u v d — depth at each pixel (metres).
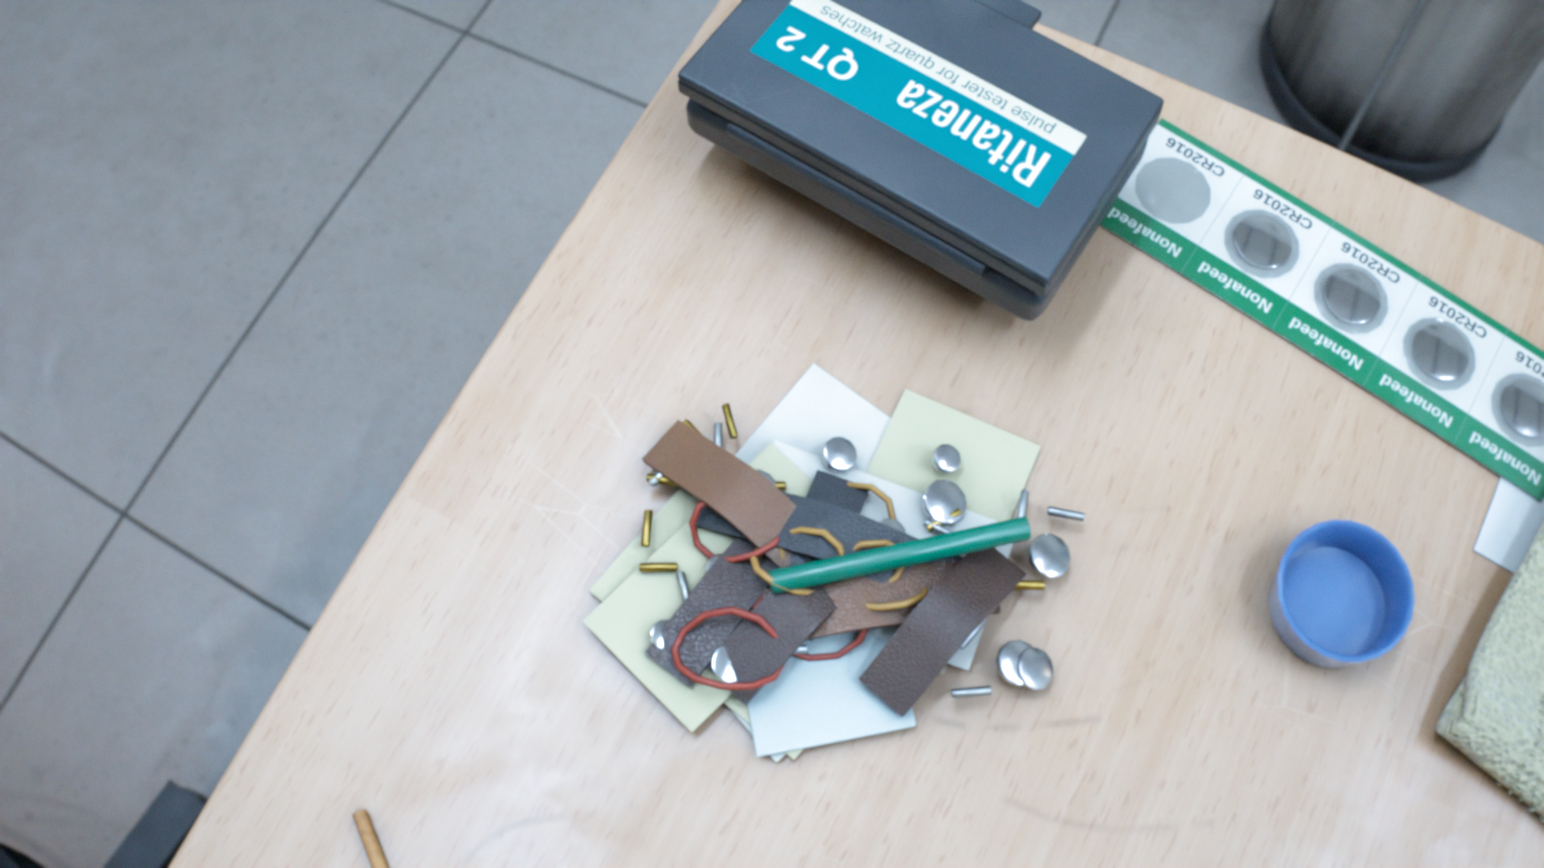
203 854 0.364
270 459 1.237
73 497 1.222
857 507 0.398
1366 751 0.372
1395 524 0.402
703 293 0.439
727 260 0.444
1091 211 0.395
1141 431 0.416
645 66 1.419
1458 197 1.343
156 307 1.308
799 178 0.424
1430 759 0.371
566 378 0.427
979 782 0.372
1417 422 0.415
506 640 0.391
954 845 0.365
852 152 0.405
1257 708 0.379
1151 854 0.362
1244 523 0.403
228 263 1.328
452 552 0.403
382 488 1.224
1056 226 0.393
